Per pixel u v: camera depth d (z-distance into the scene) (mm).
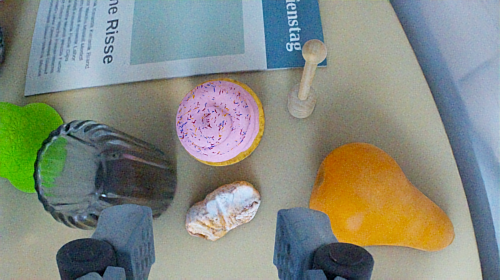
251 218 257
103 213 83
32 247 275
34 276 270
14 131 233
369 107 266
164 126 281
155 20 296
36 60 305
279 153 267
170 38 291
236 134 224
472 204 301
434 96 332
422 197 214
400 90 266
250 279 252
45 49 306
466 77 262
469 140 284
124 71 290
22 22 322
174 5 297
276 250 93
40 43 308
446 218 217
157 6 298
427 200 216
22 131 241
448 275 234
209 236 257
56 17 311
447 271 234
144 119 284
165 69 286
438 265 237
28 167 256
